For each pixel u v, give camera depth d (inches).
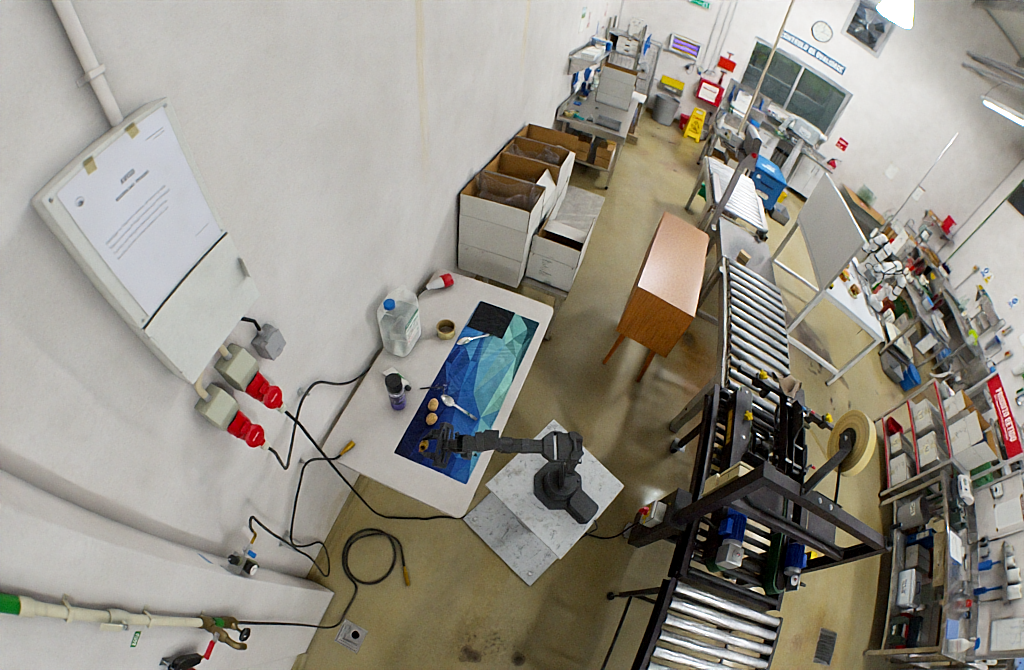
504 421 66.89
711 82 148.55
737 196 103.18
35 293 14.23
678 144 175.10
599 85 118.74
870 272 71.99
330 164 37.30
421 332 73.64
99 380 22.61
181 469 36.11
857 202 135.45
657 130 181.18
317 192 38.14
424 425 66.44
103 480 25.69
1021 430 54.29
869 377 112.29
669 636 54.01
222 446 41.94
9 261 11.31
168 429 32.51
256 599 49.49
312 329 50.80
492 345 72.61
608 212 136.20
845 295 81.99
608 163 133.21
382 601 83.73
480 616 82.80
